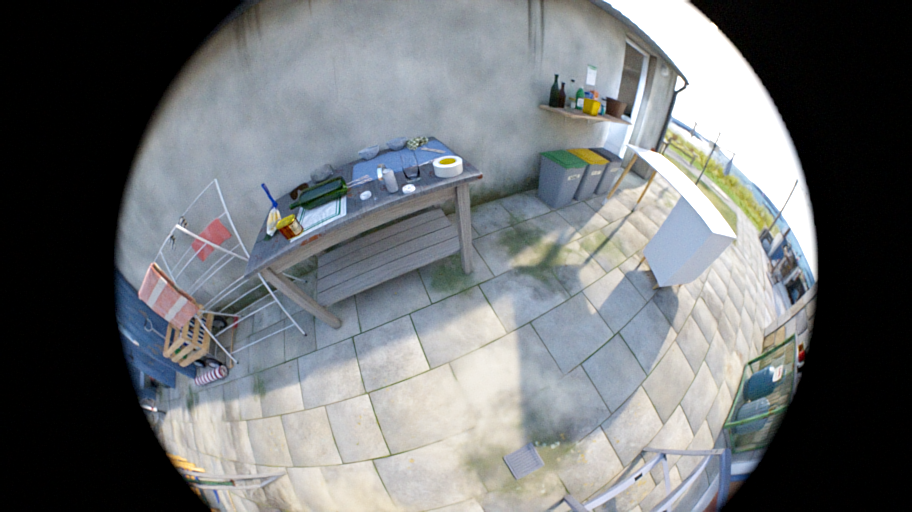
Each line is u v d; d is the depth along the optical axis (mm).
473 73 941
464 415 918
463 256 1280
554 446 764
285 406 868
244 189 768
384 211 808
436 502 603
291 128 725
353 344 1167
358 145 1043
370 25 466
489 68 936
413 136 1167
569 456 712
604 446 701
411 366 1091
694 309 1076
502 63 922
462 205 954
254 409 789
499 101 1170
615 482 528
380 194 769
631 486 467
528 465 717
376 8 380
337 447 767
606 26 610
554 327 1178
